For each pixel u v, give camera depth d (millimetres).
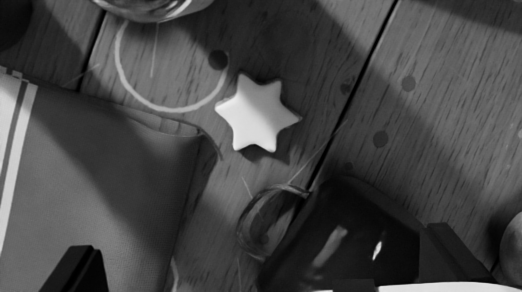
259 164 399
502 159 438
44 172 363
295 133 397
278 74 380
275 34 371
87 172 370
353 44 384
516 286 142
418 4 384
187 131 374
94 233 382
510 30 404
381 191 426
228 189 400
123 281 391
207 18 358
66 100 350
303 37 375
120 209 376
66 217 377
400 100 405
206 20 358
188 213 399
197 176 392
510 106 425
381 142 412
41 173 363
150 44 355
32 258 380
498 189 447
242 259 420
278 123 381
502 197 450
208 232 407
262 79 379
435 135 420
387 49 390
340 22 377
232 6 359
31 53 341
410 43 392
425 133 418
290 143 398
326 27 376
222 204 403
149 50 356
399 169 423
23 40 337
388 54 392
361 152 412
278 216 415
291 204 414
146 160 363
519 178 447
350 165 413
